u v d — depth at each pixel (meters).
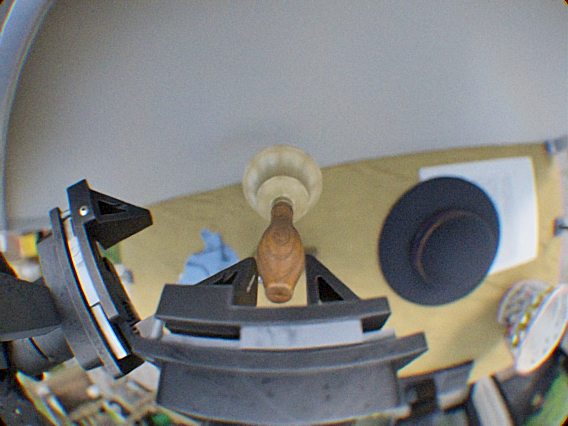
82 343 0.067
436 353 0.466
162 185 0.478
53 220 0.084
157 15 0.066
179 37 0.088
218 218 0.660
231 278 0.111
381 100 0.205
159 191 0.545
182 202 0.704
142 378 2.063
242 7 0.077
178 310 0.075
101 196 0.116
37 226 0.432
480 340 0.415
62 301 0.072
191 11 0.072
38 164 0.151
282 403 0.051
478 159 0.426
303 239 0.583
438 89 0.170
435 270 0.370
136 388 1.961
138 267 0.804
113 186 0.374
